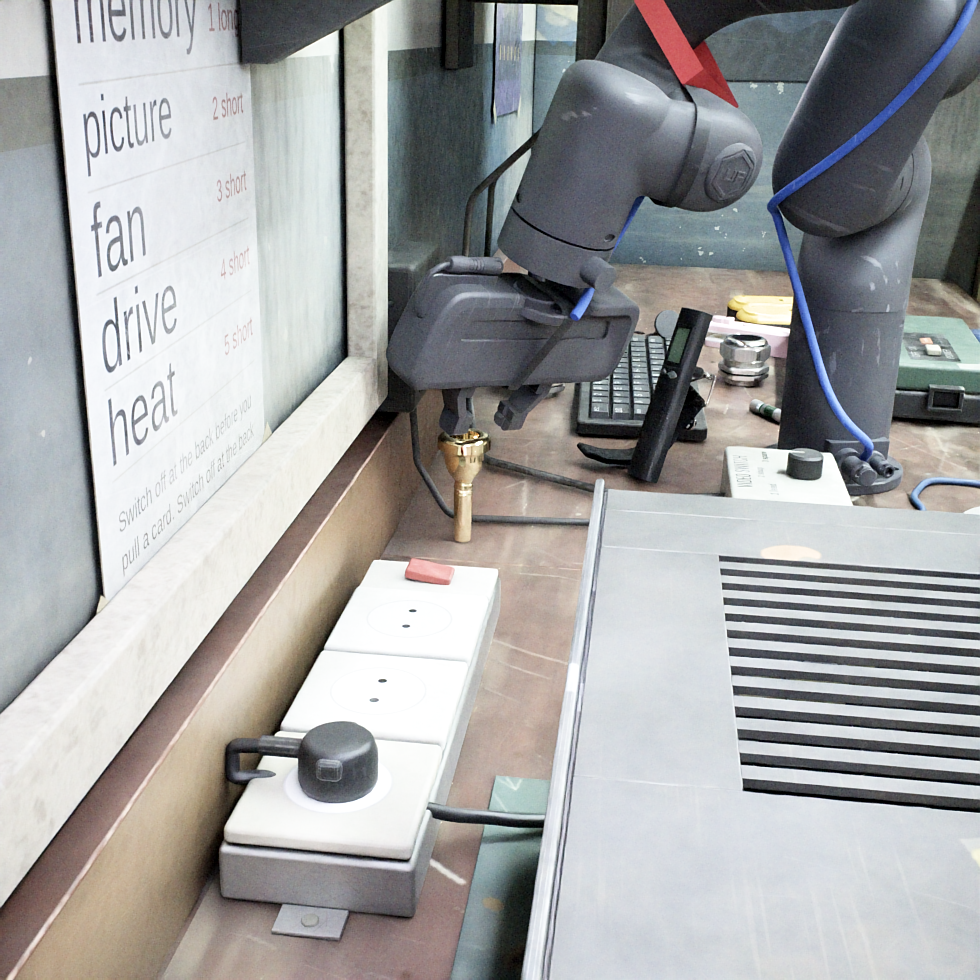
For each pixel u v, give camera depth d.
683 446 1.206
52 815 0.413
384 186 0.859
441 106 1.206
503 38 1.612
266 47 0.601
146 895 0.502
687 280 2.011
